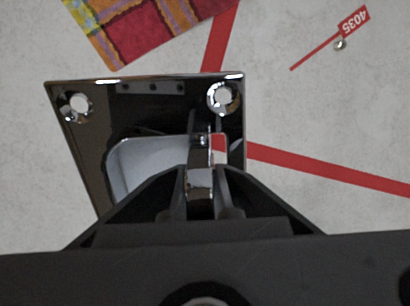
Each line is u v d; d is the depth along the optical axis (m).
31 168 0.375
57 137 0.367
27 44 0.328
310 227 0.067
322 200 0.474
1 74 0.333
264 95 0.397
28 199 0.388
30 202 0.390
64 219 0.406
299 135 0.426
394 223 0.520
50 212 0.399
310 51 0.387
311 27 0.377
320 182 0.461
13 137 0.358
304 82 0.400
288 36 0.375
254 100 0.396
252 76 0.385
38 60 0.335
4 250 0.407
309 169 0.449
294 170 0.445
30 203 0.390
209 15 0.339
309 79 0.400
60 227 0.409
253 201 0.083
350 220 0.499
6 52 0.327
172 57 0.359
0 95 0.340
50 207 0.397
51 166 0.378
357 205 0.491
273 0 0.357
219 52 0.367
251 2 0.354
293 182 0.452
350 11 0.378
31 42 0.328
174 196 0.064
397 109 0.441
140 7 0.331
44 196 0.390
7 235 0.400
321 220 0.488
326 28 0.380
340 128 0.434
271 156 0.430
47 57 0.335
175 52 0.358
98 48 0.338
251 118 0.405
